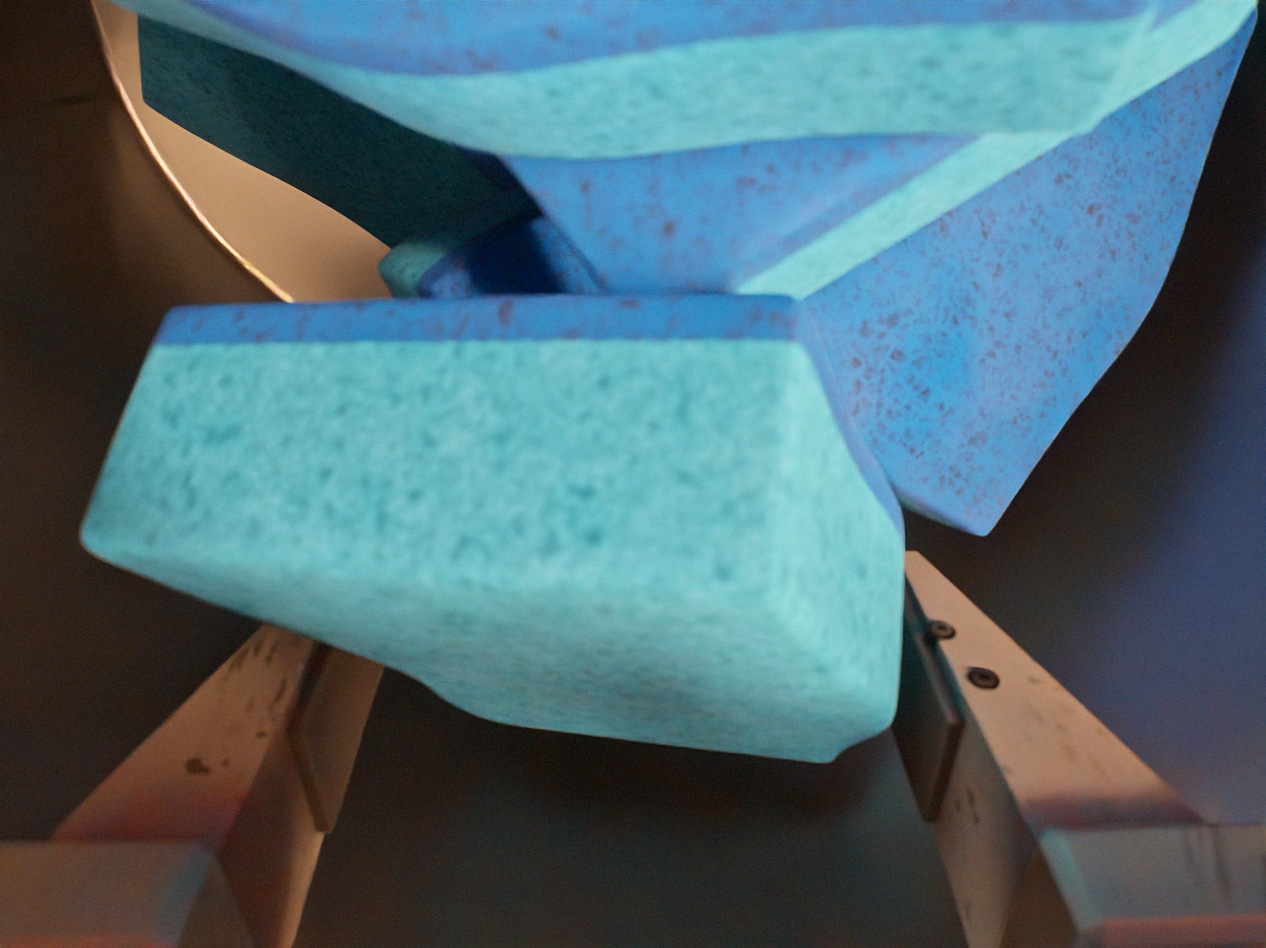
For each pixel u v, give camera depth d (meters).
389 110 0.077
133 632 0.163
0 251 0.182
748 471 0.066
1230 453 0.143
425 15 0.057
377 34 0.059
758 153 0.077
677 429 0.068
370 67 0.064
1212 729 0.128
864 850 0.146
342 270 0.264
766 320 0.071
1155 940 0.073
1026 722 0.098
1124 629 0.145
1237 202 0.151
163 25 0.172
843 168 0.074
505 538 0.069
